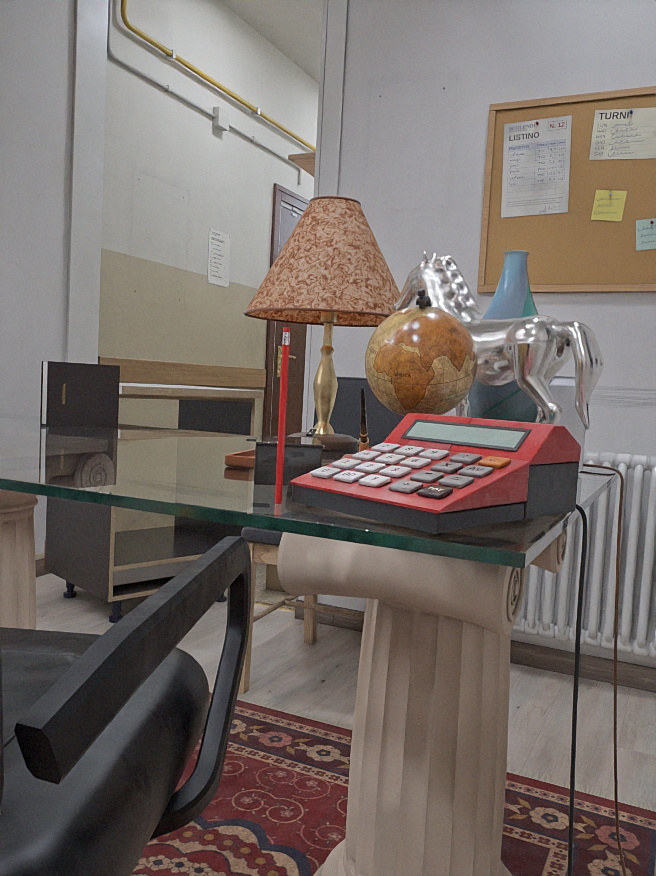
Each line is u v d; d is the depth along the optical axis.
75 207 3.255
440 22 2.529
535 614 2.423
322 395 1.536
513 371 1.142
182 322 4.020
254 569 2.147
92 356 3.417
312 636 2.585
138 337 3.716
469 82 2.496
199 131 4.019
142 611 0.566
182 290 3.998
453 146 2.529
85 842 0.597
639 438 2.320
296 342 5.176
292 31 4.408
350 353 2.725
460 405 1.300
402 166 2.609
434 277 1.301
